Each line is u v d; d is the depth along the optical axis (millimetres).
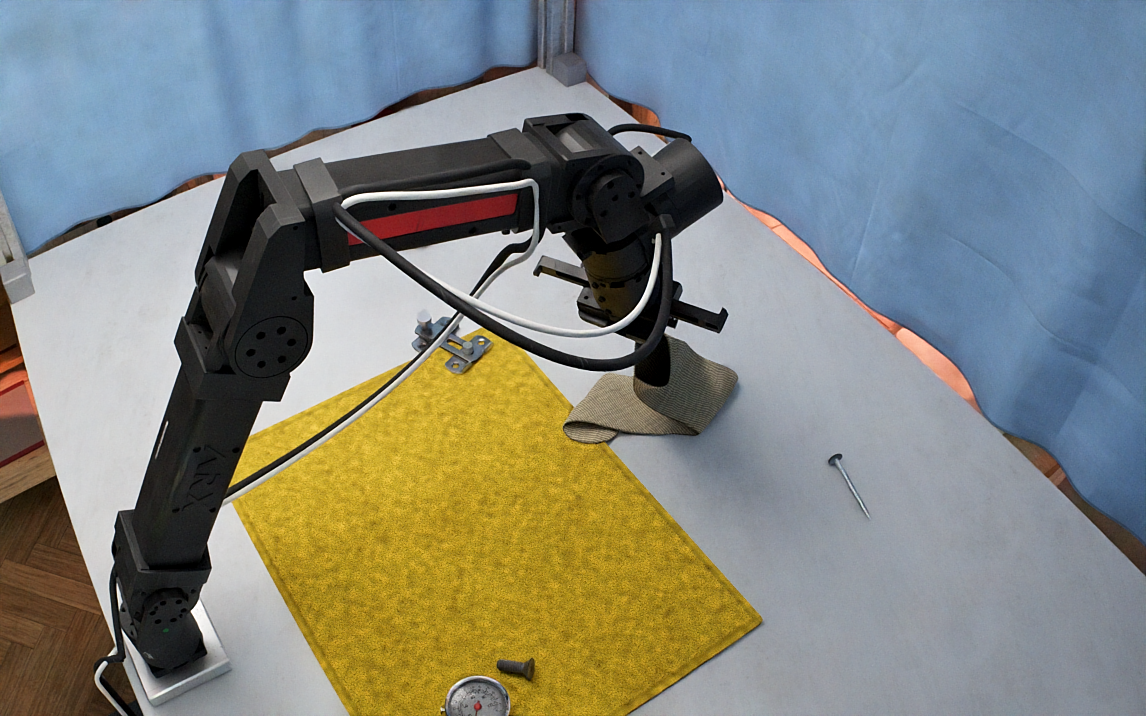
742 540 906
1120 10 693
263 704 777
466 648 820
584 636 831
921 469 965
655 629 837
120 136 1141
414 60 1371
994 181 900
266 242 532
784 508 931
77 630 1771
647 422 995
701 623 841
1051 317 880
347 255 586
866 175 1039
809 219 1172
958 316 1029
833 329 1098
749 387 1035
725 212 1235
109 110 1110
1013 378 955
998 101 845
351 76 1299
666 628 838
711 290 1135
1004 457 976
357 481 935
